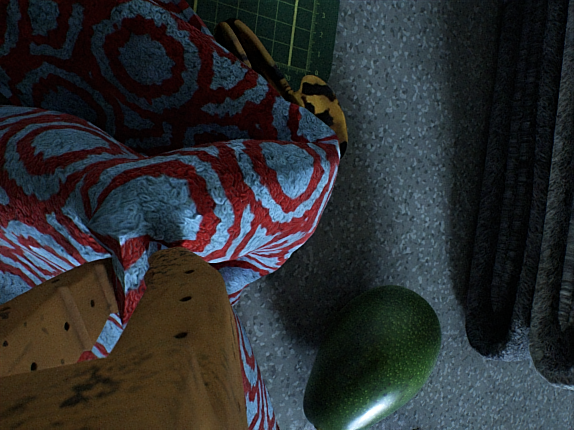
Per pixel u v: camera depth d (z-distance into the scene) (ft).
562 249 0.843
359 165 0.829
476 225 0.991
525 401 1.142
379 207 0.860
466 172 0.960
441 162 0.923
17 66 0.521
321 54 0.758
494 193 0.957
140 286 0.286
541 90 0.846
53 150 0.346
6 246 0.478
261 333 0.770
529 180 0.902
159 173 0.312
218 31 0.640
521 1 0.938
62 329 0.253
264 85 0.495
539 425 1.182
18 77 0.530
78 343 0.266
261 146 0.401
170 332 0.182
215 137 0.525
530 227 0.854
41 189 0.332
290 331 0.796
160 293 0.221
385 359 0.674
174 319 0.193
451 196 0.946
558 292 0.850
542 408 1.180
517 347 0.881
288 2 0.721
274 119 0.495
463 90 0.932
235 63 0.486
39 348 0.232
